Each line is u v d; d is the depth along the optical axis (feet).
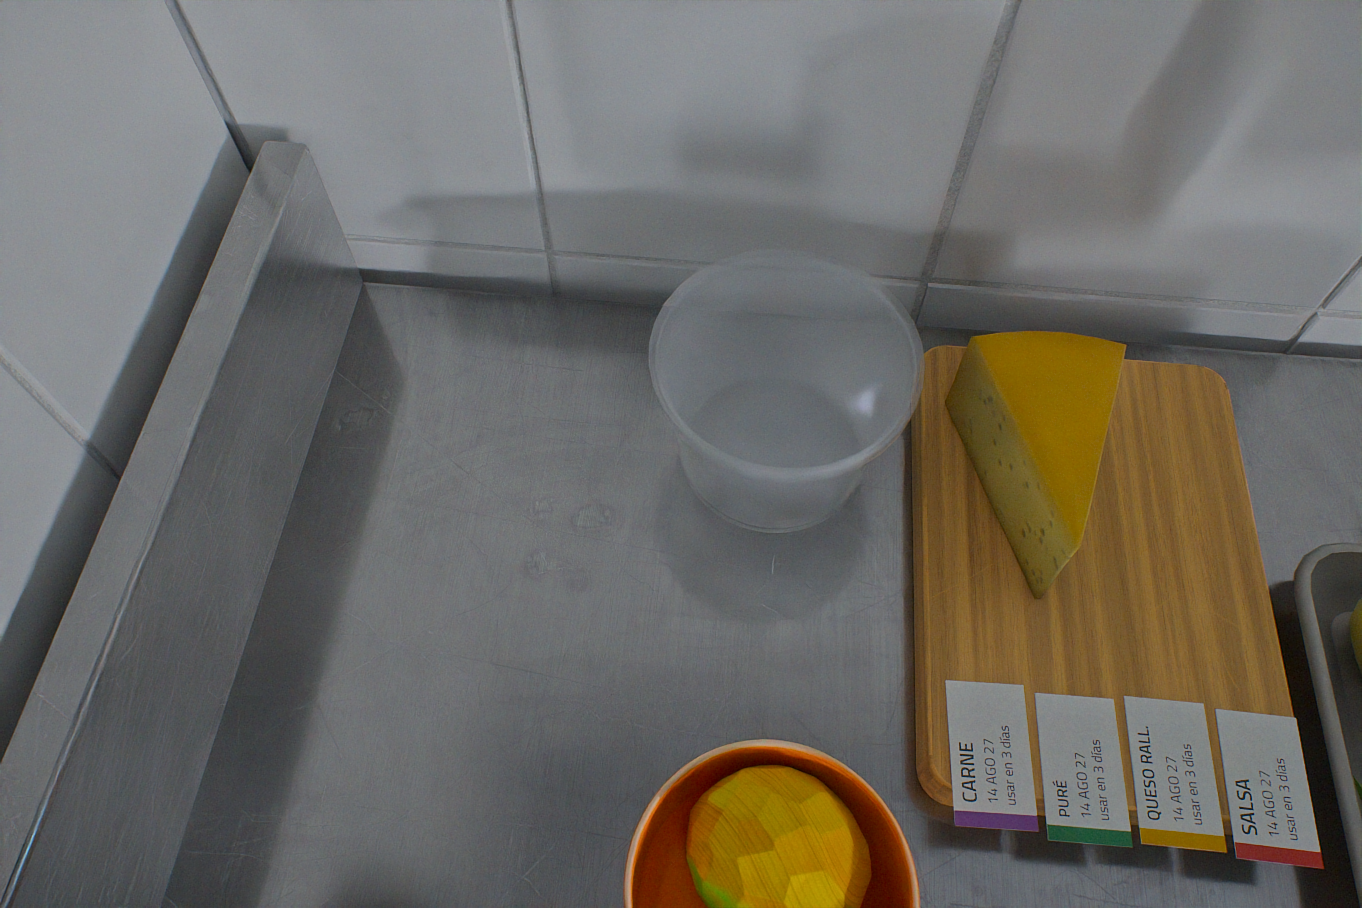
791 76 1.437
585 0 1.365
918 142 1.516
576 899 1.349
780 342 1.798
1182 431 1.608
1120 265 1.695
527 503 1.642
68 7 1.227
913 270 1.757
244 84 1.551
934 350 1.688
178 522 1.309
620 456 1.684
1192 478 1.567
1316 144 1.447
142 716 1.264
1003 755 1.357
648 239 1.757
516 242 1.795
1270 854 1.294
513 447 1.694
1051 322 1.835
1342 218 1.558
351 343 1.801
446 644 1.525
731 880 1.139
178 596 1.324
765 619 1.542
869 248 1.721
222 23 1.458
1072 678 1.411
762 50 1.405
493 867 1.369
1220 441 1.599
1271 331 1.797
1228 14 1.291
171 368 1.376
